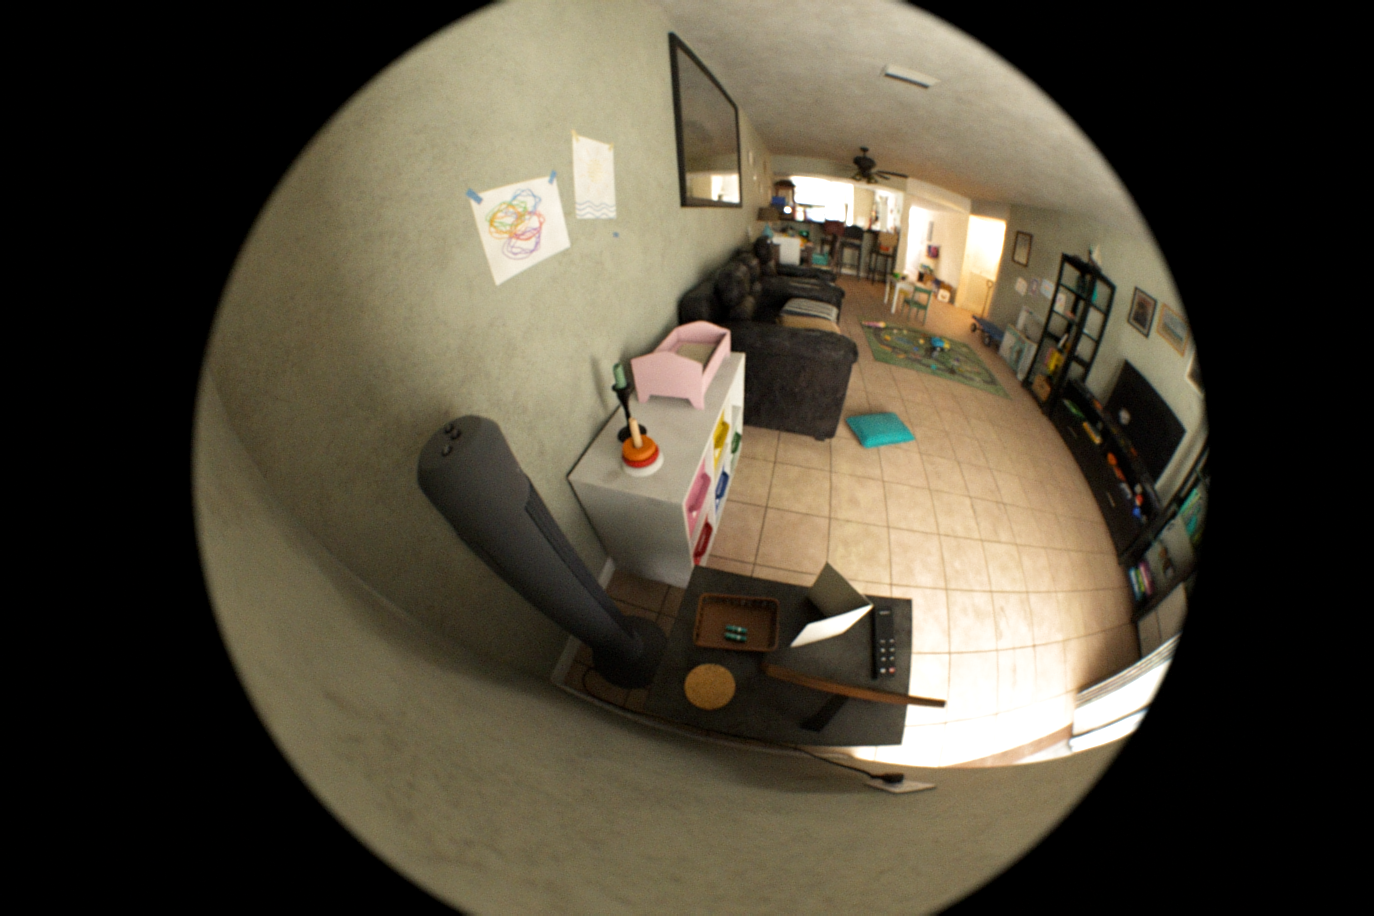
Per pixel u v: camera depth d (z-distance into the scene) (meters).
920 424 1.865
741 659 0.583
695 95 0.883
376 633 0.170
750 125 2.119
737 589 0.701
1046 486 1.354
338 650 0.081
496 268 0.479
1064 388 1.597
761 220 2.681
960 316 4.066
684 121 0.913
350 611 0.153
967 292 4.281
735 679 0.553
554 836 0.060
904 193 3.573
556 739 0.239
